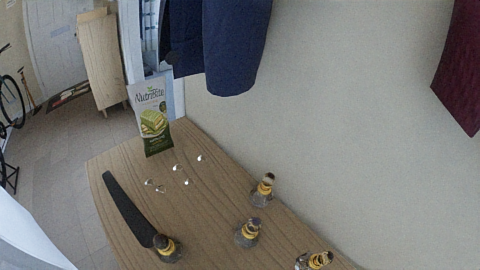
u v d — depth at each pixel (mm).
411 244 151
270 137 320
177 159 400
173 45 204
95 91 968
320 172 265
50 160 805
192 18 187
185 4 166
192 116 525
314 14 155
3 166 516
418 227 139
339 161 229
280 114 279
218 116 419
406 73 108
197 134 468
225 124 412
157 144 376
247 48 167
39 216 536
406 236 159
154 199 321
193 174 376
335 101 197
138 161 379
